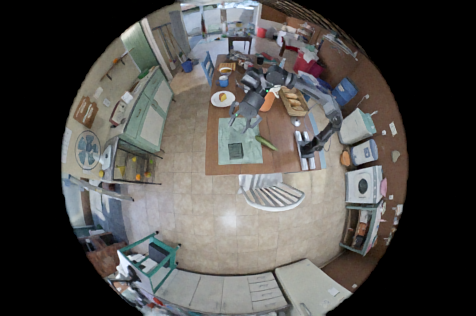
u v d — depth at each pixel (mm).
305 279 616
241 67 838
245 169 644
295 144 680
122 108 599
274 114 720
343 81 917
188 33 2587
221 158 654
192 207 1322
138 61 825
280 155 663
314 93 234
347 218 1250
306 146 601
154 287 426
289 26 1332
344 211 1286
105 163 493
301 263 989
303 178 1407
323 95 230
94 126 345
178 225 1266
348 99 1102
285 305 304
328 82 1649
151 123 1045
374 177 642
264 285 773
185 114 1577
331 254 1104
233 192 1368
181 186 1370
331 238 1193
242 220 1302
